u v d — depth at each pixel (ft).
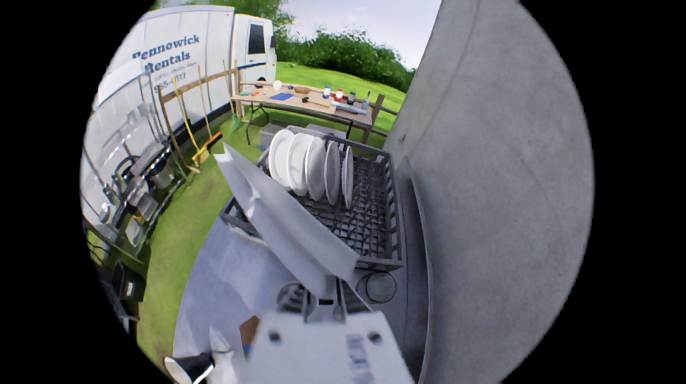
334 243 0.683
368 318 0.229
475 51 0.826
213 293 0.744
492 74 0.691
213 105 5.995
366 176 2.128
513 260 0.424
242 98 4.549
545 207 0.258
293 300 0.303
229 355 0.387
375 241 1.504
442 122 1.765
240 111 7.775
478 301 0.548
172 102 3.106
